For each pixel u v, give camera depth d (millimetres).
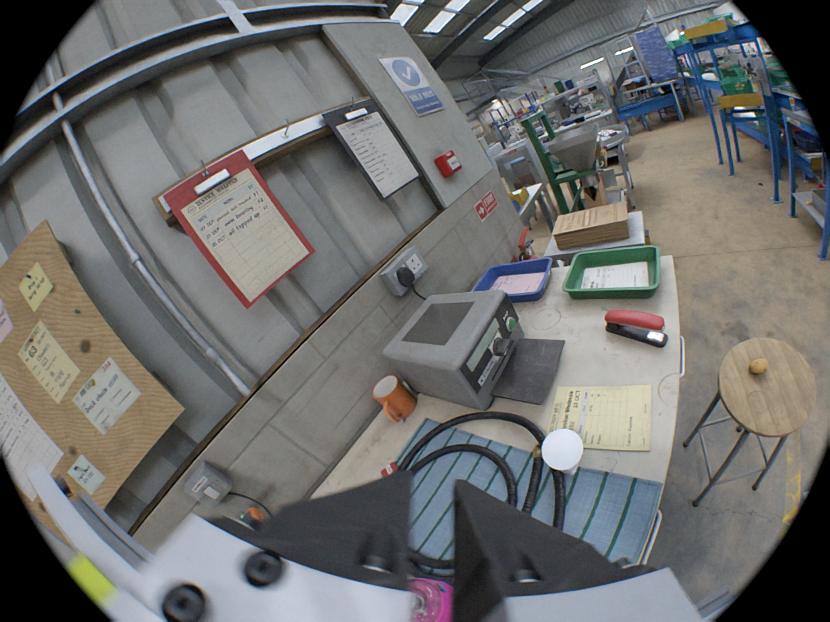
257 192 565
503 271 973
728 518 395
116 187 391
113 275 402
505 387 549
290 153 714
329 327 703
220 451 496
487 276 988
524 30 9701
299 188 740
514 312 625
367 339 775
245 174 543
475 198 1133
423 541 384
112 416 335
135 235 447
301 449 627
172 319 517
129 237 442
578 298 661
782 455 355
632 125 4808
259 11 530
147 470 406
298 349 648
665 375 368
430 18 6212
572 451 297
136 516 360
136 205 432
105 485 286
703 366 908
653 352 417
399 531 51
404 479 84
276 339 666
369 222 862
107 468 301
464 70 11661
